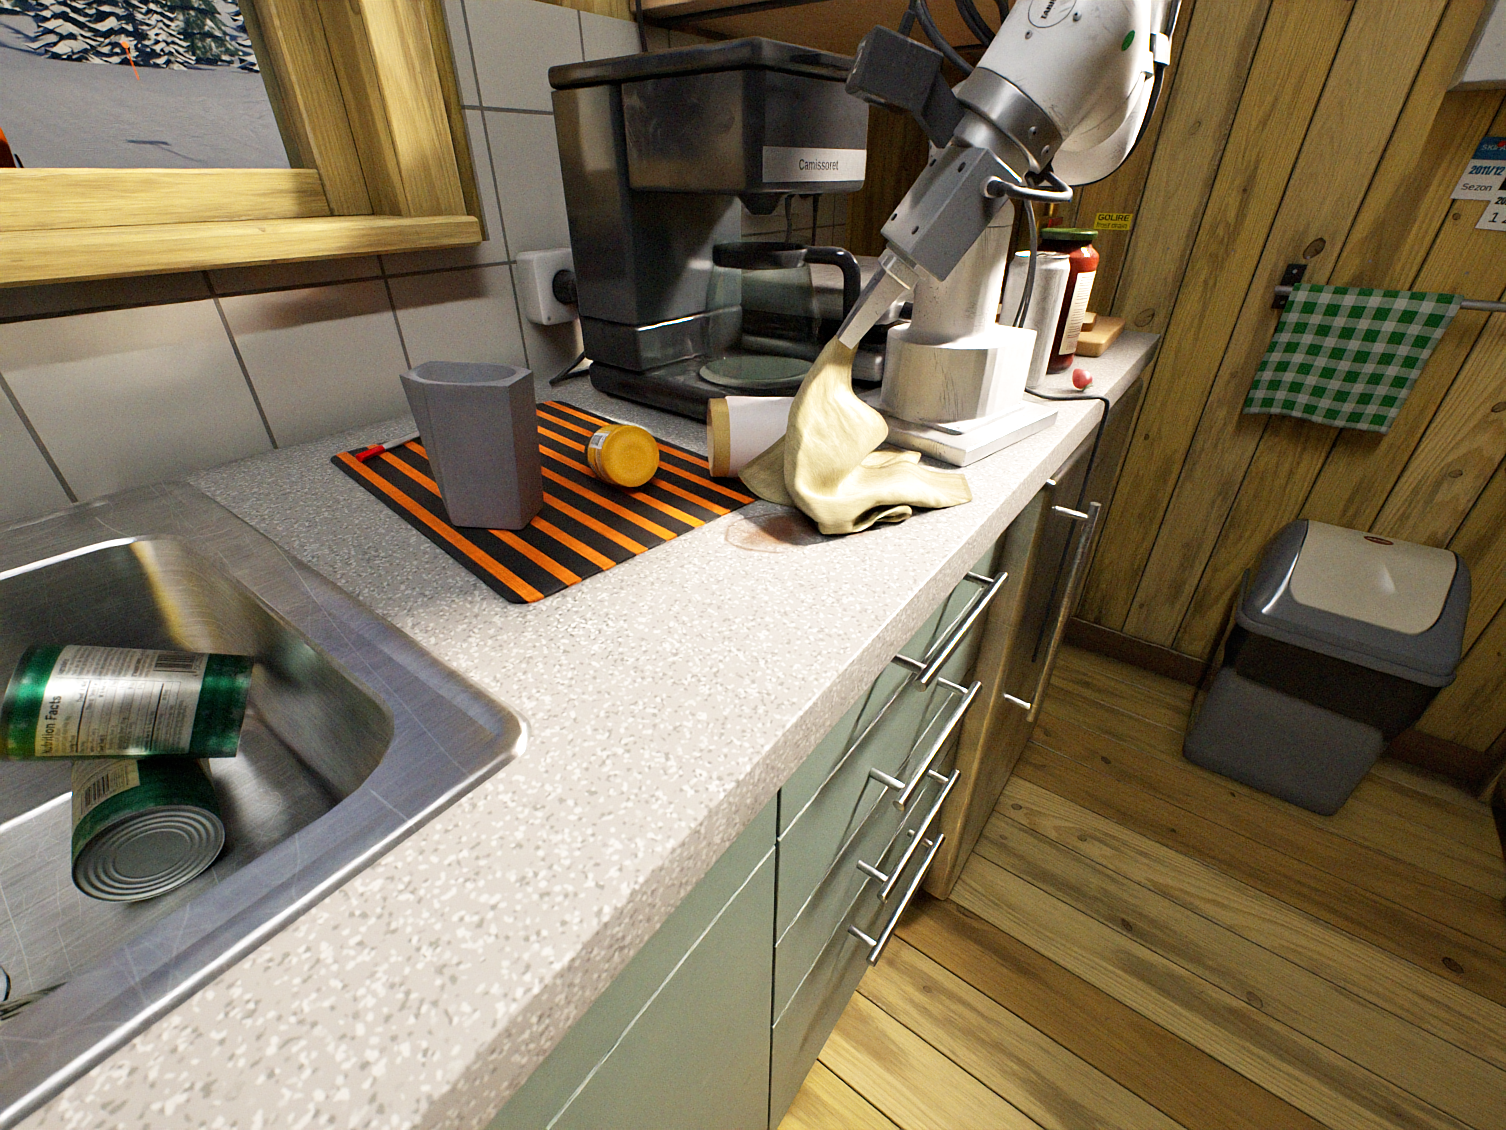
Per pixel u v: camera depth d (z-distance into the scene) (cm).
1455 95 103.9
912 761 74.9
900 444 63.4
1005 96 40.4
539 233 78.6
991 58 41.0
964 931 113.7
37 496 51.4
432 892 24.5
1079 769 144.3
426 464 59.5
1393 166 110.9
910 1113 91.7
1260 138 119.0
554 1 72.5
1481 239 108.5
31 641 45.3
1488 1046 98.7
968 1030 100.6
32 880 43.0
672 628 38.5
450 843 26.2
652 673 35.1
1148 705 161.6
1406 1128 90.3
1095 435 85.7
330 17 61.8
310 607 40.0
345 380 66.5
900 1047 98.6
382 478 56.8
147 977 21.6
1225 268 129.6
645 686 34.2
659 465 59.2
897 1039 99.5
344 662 35.5
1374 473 129.1
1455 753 139.7
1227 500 146.0
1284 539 126.1
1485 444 118.2
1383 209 113.6
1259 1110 92.0
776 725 31.8
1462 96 103.5
